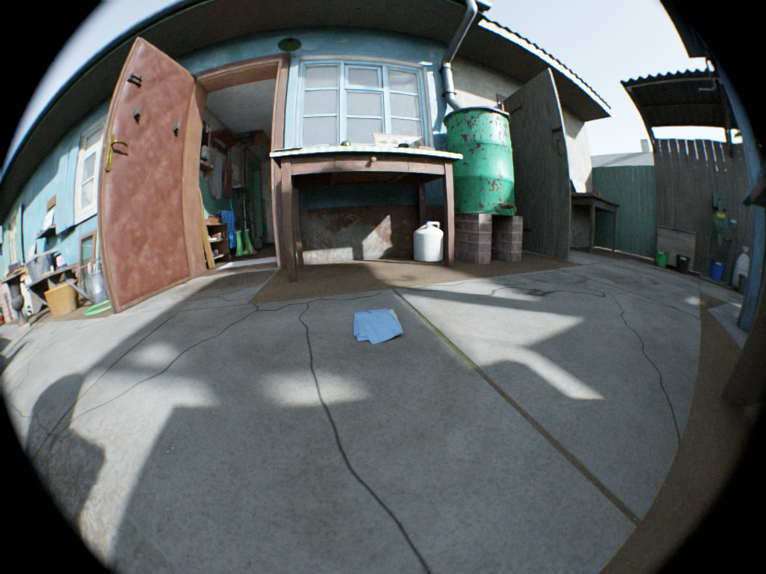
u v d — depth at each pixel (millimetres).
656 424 145
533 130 1639
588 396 286
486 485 192
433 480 214
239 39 1004
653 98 734
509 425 283
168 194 1120
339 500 188
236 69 1145
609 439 181
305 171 1130
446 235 1459
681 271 1063
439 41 1483
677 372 206
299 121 1516
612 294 768
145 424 210
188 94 989
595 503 102
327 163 1150
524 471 196
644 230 1928
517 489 173
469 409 334
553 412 282
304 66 1366
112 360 340
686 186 938
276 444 265
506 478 194
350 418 332
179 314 756
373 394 391
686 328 321
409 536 141
